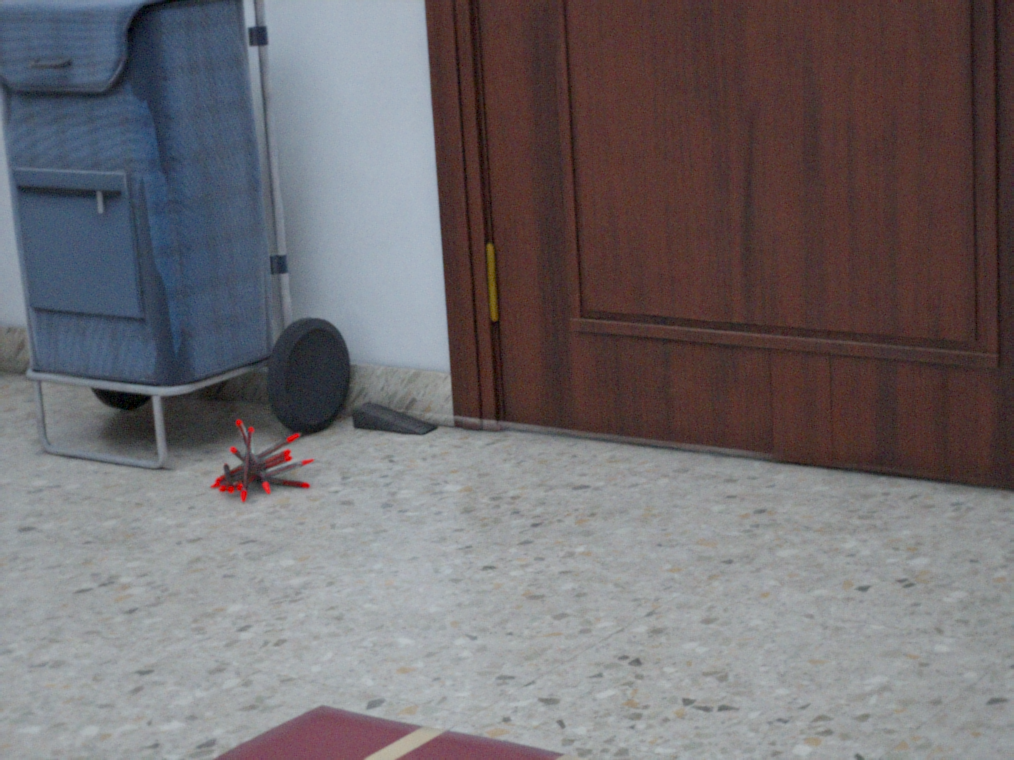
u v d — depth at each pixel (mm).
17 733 2286
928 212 2834
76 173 3166
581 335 3188
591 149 3103
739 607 2514
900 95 2820
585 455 3153
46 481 3197
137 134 3101
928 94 2798
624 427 3182
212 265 3197
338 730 2214
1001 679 2262
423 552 2776
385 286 3374
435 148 3245
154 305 3158
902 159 2838
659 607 2530
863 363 2940
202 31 3148
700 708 2238
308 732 2214
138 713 2318
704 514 2854
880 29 2816
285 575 2722
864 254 2899
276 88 3408
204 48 3154
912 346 2894
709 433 3102
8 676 2447
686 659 2370
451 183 3238
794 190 2936
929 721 2171
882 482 2940
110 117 3120
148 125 3095
